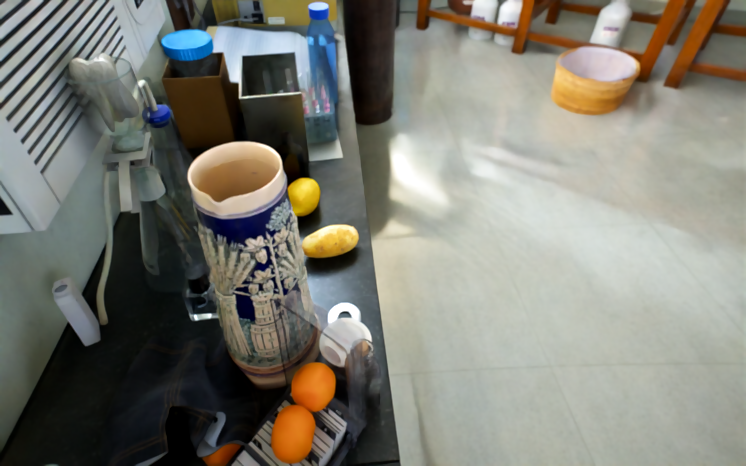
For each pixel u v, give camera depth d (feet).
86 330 2.659
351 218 3.423
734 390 5.246
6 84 1.867
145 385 2.399
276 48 4.837
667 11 9.053
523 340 5.588
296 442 1.961
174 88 3.740
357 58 8.196
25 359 2.526
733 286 6.182
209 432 2.173
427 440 4.806
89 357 2.683
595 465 4.689
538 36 10.564
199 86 3.752
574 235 6.797
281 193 1.913
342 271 3.060
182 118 3.908
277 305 2.196
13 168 1.856
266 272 2.042
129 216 3.482
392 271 6.337
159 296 2.955
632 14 11.081
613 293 6.078
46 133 2.062
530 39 10.694
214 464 2.166
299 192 3.305
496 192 7.492
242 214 1.821
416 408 5.023
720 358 5.492
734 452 4.831
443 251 6.589
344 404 2.439
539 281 6.205
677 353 5.516
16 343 2.466
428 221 7.030
